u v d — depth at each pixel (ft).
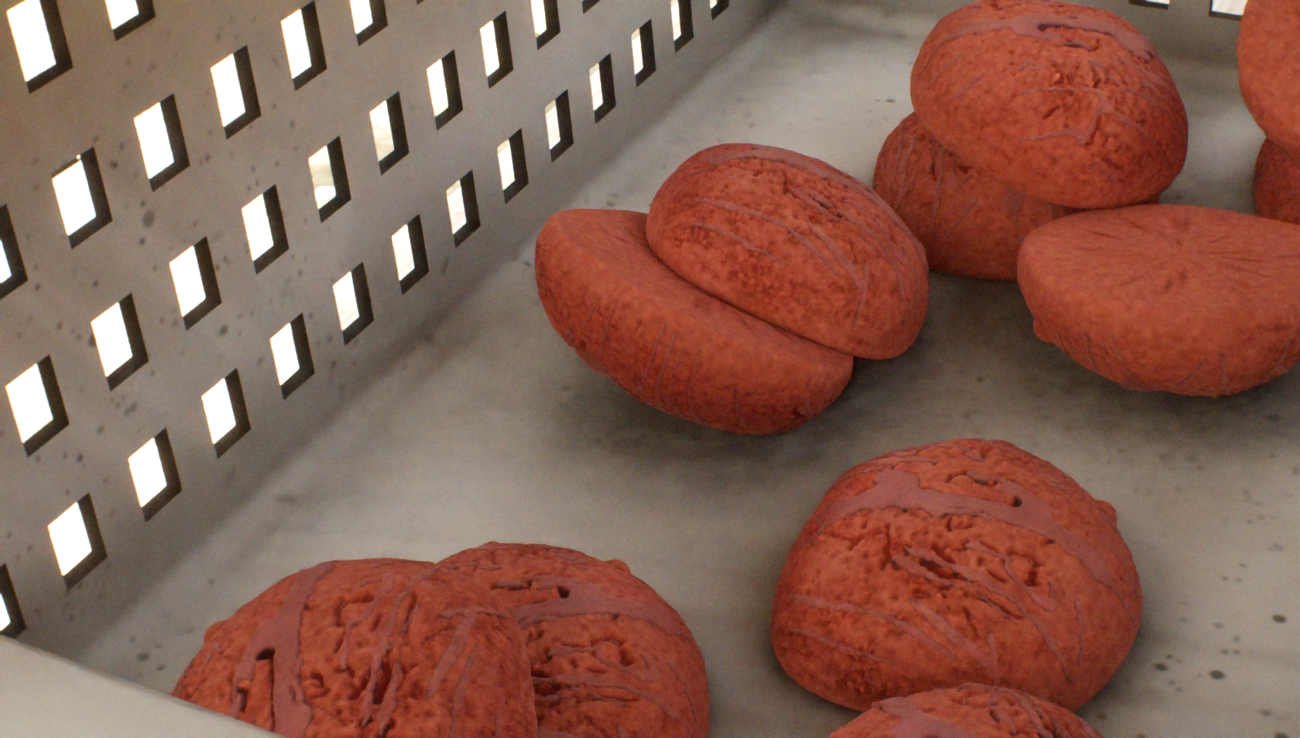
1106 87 1.521
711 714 1.218
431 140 1.508
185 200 1.276
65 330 1.202
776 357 1.352
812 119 1.841
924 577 1.194
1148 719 1.198
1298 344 1.377
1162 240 1.474
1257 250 1.450
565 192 1.699
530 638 1.152
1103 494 1.375
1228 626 1.261
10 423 1.176
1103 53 1.547
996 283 1.600
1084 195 1.517
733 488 1.398
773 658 1.256
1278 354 1.367
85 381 1.225
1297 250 1.447
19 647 0.219
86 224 1.221
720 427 1.400
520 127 1.616
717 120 1.847
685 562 1.335
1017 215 1.577
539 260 1.397
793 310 1.403
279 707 1.049
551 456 1.438
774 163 1.455
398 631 1.062
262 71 1.319
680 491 1.398
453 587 1.096
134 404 1.268
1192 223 1.505
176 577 1.329
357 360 1.475
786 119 1.843
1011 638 1.173
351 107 1.412
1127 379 1.399
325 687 1.047
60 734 0.207
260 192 1.340
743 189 1.414
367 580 1.090
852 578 1.204
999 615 1.176
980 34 1.557
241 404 1.386
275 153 1.347
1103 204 1.527
